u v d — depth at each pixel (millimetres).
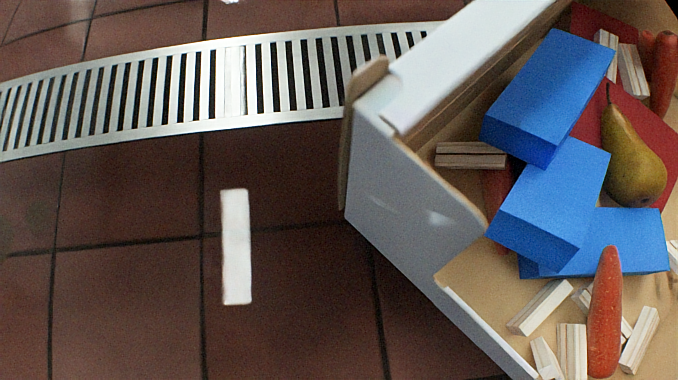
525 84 355
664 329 369
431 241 248
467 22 194
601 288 339
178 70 481
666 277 396
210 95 471
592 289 353
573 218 310
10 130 466
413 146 393
